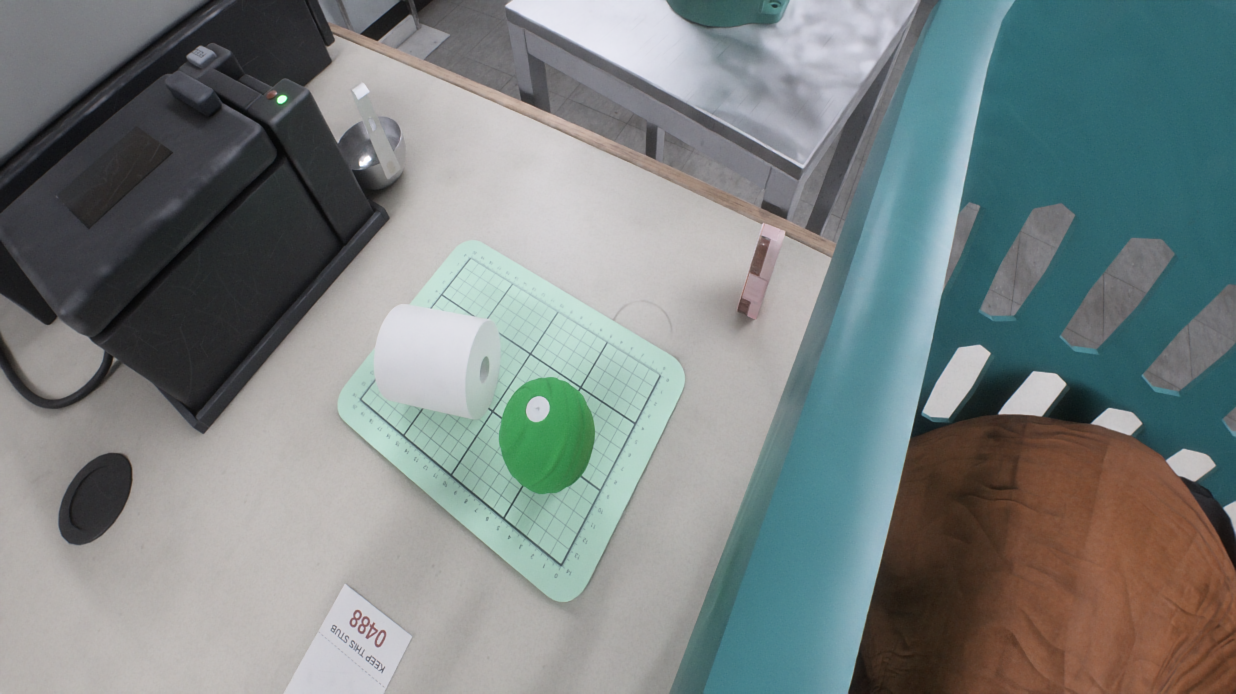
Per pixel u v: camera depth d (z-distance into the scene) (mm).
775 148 469
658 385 359
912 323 76
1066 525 155
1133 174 165
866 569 60
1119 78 149
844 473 65
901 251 81
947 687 150
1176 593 139
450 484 332
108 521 330
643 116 565
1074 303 203
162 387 330
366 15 2121
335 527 325
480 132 502
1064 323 210
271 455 351
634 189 455
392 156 436
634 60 543
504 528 317
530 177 468
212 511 333
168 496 339
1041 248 1555
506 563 311
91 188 303
